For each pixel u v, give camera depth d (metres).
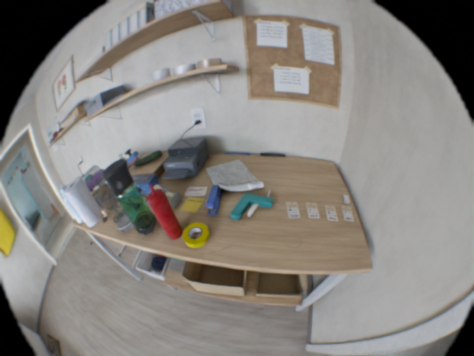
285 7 0.236
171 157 0.751
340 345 0.445
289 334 0.929
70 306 0.892
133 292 1.179
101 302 1.048
